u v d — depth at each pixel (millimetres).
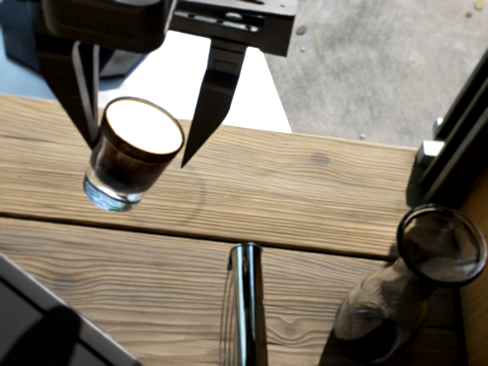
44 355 415
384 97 1913
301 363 595
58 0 247
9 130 676
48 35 354
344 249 660
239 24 352
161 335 591
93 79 393
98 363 417
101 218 640
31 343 417
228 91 354
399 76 1962
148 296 607
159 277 618
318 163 708
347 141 729
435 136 680
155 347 585
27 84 878
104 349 420
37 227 627
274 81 1887
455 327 634
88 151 676
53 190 648
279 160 703
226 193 674
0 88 869
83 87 375
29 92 872
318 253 663
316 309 624
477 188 638
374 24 2058
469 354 613
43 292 434
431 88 1955
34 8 856
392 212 690
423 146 713
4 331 419
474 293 617
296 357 598
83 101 377
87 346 421
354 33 2027
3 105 690
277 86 1879
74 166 665
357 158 719
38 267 607
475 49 2061
